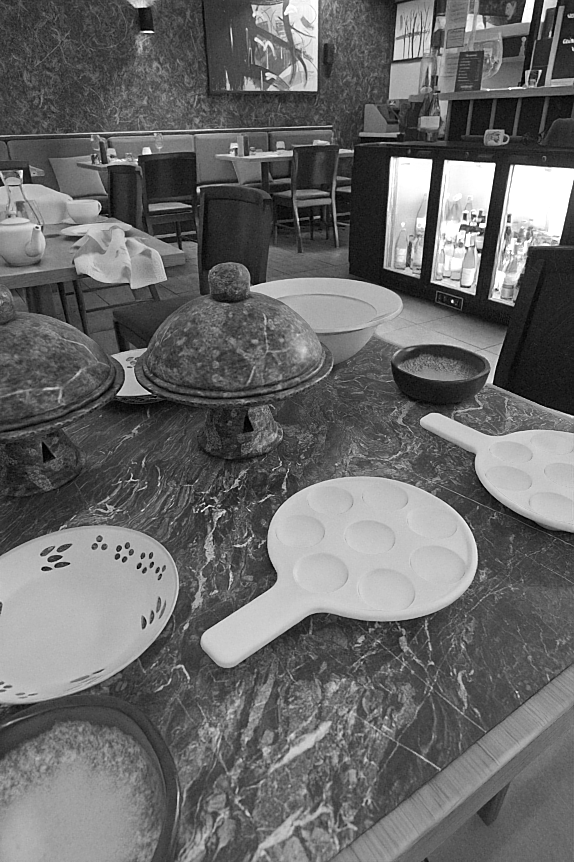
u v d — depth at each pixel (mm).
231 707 326
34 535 465
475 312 3221
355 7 5850
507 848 902
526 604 391
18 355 443
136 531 425
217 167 5595
